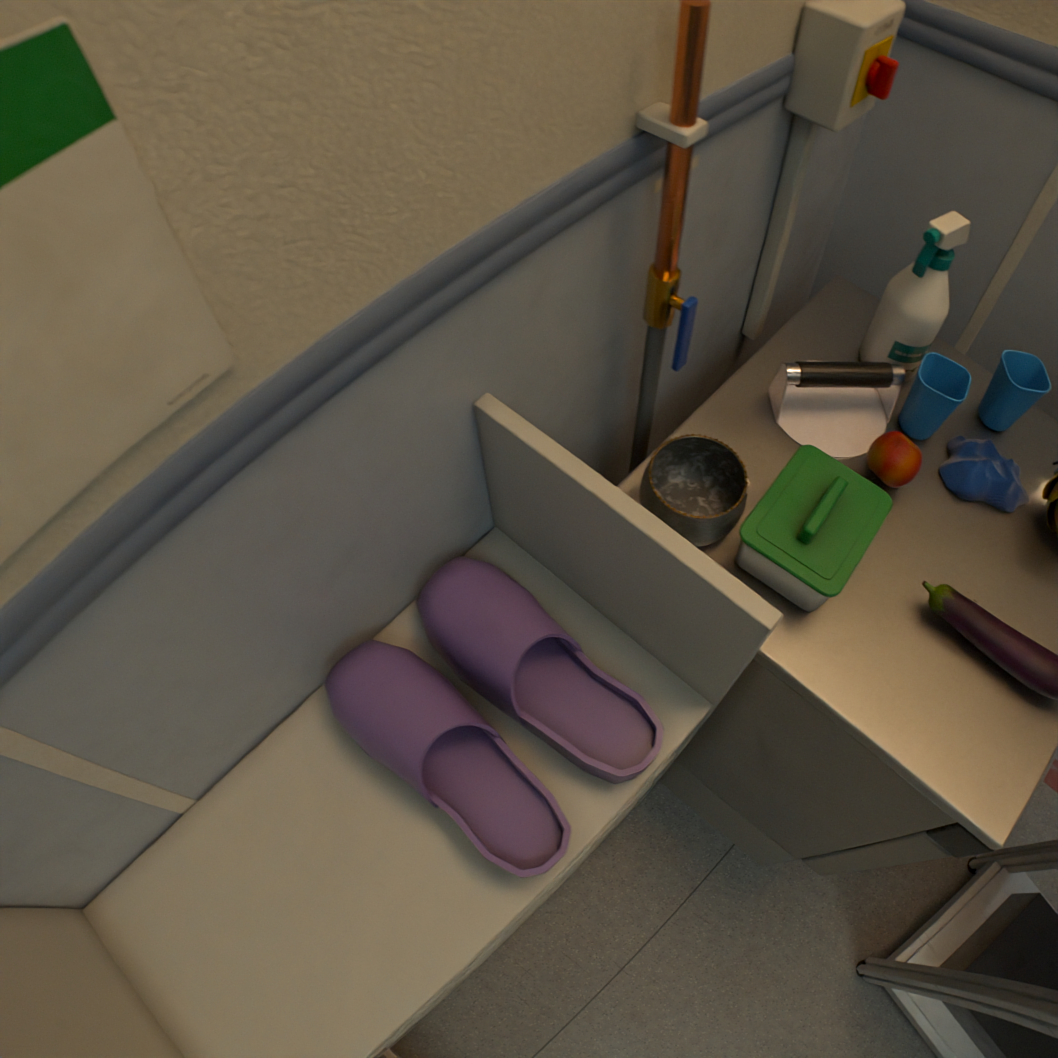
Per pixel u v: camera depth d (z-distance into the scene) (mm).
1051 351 919
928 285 742
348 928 621
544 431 774
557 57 423
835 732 712
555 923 1381
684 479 815
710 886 1402
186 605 501
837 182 971
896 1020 1231
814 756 794
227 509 476
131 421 361
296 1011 581
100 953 586
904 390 873
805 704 720
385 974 600
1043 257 833
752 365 895
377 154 379
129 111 257
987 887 1218
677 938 1354
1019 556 755
